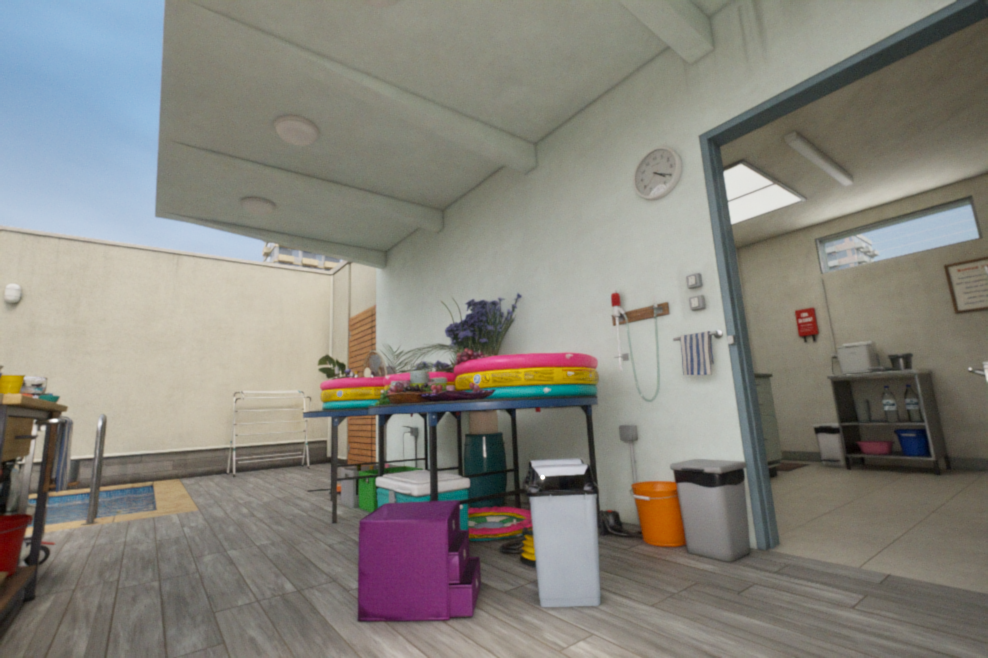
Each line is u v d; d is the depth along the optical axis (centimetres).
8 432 136.2
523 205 368.2
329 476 542.6
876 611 146.3
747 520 208.4
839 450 435.8
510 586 180.9
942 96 287.0
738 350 226.6
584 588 160.6
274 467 655.7
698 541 206.6
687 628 141.1
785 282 513.8
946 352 405.6
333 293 748.5
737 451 222.0
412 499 208.0
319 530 285.0
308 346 710.5
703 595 164.3
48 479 190.8
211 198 425.5
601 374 292.2
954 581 166.2
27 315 528.4
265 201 430.8
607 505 281.1
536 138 354.7
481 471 326.7
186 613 169.7
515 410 324.6
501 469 331.8
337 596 179.0
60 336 542.1
